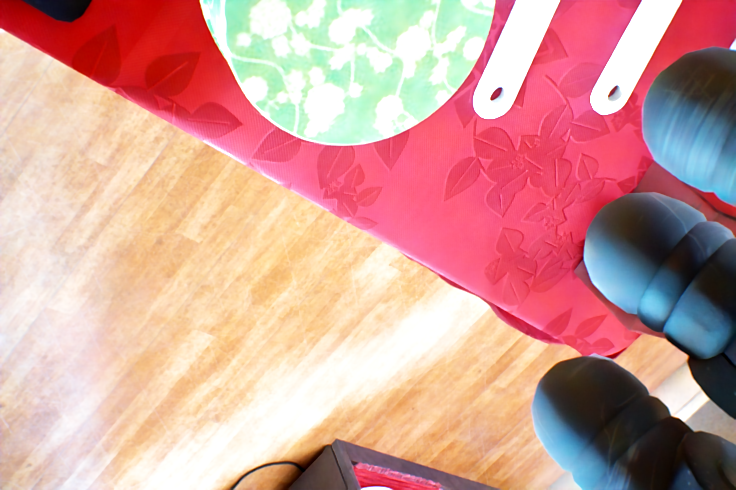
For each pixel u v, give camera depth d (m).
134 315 1.287
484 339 1.654
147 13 0.268
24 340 1.239
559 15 0.329
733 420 1.874
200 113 0.297
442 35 0.220
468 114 0.342
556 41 0.336
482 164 0.362
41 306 1.213
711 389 0.081
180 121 0.296
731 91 0.068
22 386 1.292
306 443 1.647
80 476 1.465
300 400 1.560
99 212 1.152
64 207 1.128
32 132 1.046
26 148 1.056
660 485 0.082
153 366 1.368
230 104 0.299
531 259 0.414
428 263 0.389
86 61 0.270
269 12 0.198
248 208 1.242
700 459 0.082
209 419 1.498
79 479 1.469
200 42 0.281
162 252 1.234
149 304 1.285
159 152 1.130
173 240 1.228
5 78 0.993
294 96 0.215
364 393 1.618
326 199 0.342
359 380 1.588
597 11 0.334
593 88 0.359
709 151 0.069
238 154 0.313
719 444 0.086
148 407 1.422
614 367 0.091
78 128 1.065
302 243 1.324
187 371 1.404
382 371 1.597
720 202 0.387
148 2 0.266
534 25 0.319
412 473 1.712
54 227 1.141
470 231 0.385
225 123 0.303
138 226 1.190
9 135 1.037
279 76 0.209
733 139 0.068
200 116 0.298
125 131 1.092
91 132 1.075
